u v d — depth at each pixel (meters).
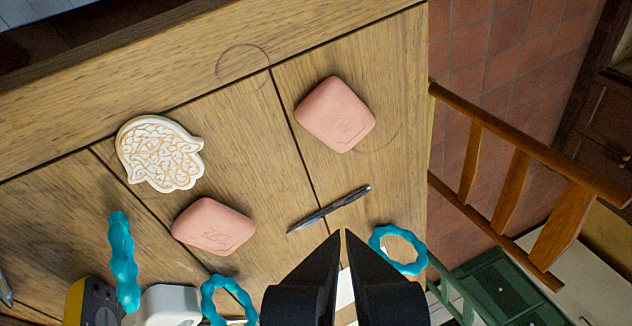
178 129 0.331
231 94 0.341
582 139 2.065
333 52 0.355
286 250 0.539
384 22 0.356
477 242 2.872
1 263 0.358
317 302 0.121
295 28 0.324
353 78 0.385
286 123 0.388
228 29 0.301
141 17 0.946
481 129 0.809
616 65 1.797
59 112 0.290
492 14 1.418
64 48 0.922
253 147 0.391
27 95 0.273
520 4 1.443
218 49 0.308
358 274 0.143
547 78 1.836
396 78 0.409
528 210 2.873
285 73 0.349
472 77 1.606
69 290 0.395
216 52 0.309
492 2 1.380
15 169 0.305
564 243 0.744
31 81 0.271
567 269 2.807
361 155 0.469
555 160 0.665
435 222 2.356
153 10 0.947
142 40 0.282
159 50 0.290
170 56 0.296
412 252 0.715
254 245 0.501
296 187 0.459
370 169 0.495
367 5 0.337
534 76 1.782
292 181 0.449
